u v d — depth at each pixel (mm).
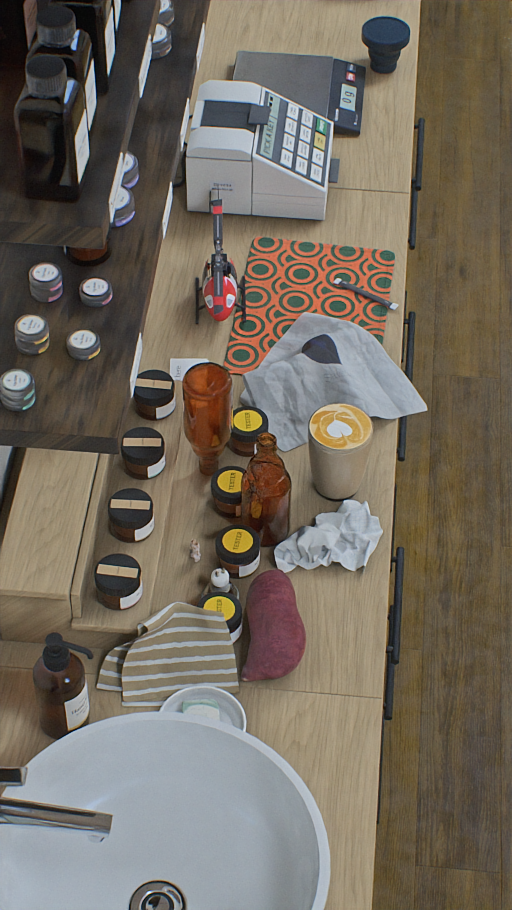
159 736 1961
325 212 2754
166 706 2092
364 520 2307
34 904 1895
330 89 2936
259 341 2546
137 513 2181
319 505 2334
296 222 2736
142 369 2507
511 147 4336
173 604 2141
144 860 1942
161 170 2184
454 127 4389
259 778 1944
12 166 1708
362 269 2658
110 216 1686
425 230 4113
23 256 2069
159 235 2101
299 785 1887
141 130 2240
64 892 1911
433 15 4732
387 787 3071
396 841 2998
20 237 1665
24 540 2128
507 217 4149
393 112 2937
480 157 4307
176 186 2788
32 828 1771
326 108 2888
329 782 2040
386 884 2941
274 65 2970
